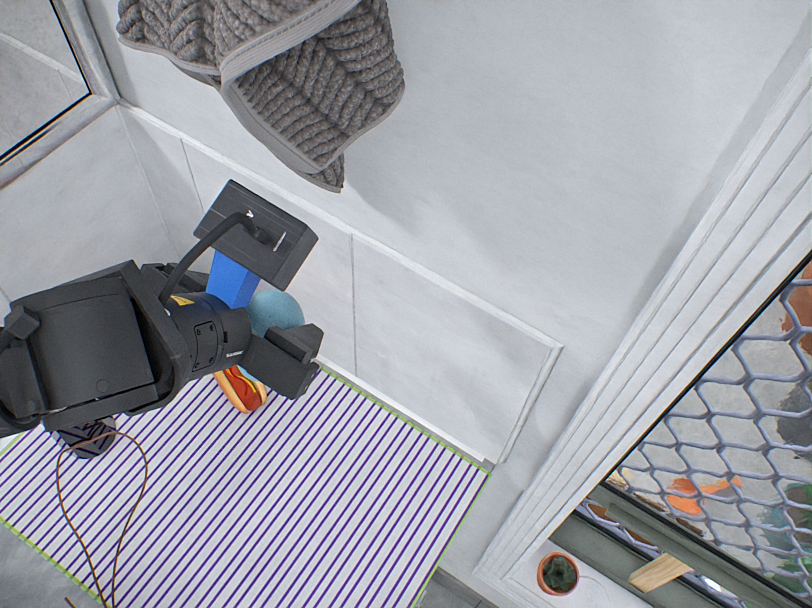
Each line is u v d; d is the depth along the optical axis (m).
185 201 0.785
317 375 0.883
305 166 0.463
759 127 0.344
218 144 0.667
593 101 0.391
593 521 1.211
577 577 1.130
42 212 0.693
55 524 0.768
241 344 0.473
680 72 0.349
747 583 0.924
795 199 0.350
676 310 0.456
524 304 0.573
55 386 0.342
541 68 0.395
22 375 0.343
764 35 0.314
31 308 0.343
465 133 0.467
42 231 0.706
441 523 0.792
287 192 0.652
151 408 0.414
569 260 0.501
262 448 0.828
